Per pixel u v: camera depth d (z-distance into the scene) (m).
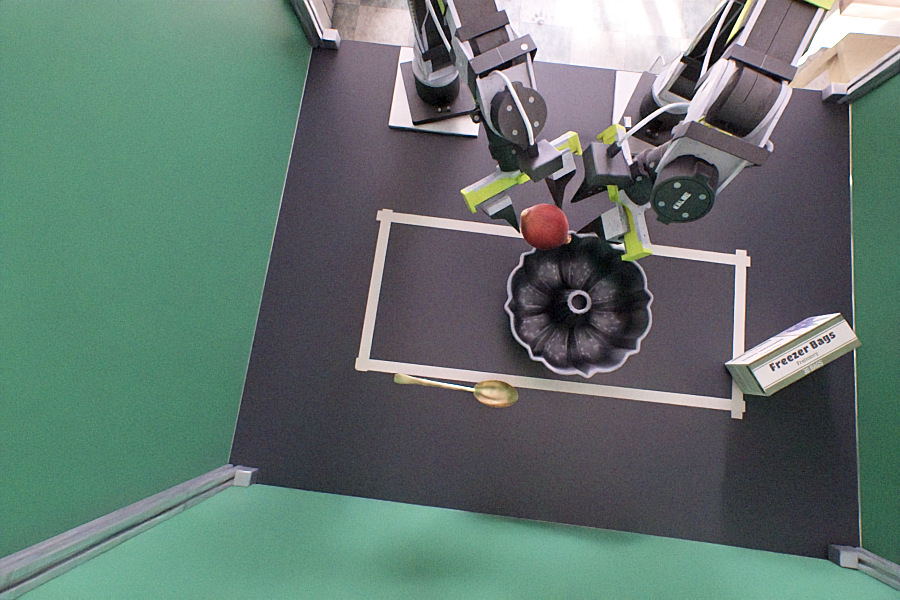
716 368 0.815
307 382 0.812
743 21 0.416
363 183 0.876
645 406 0.804
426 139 0.892
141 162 0.513
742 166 0.419
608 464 0.788
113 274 0.492
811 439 0.794
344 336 0.826
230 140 0.679
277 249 0.854
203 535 0.562
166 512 0.593
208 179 0.637
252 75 0.718
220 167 0.662
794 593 0.610
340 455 0.791
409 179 0.878
